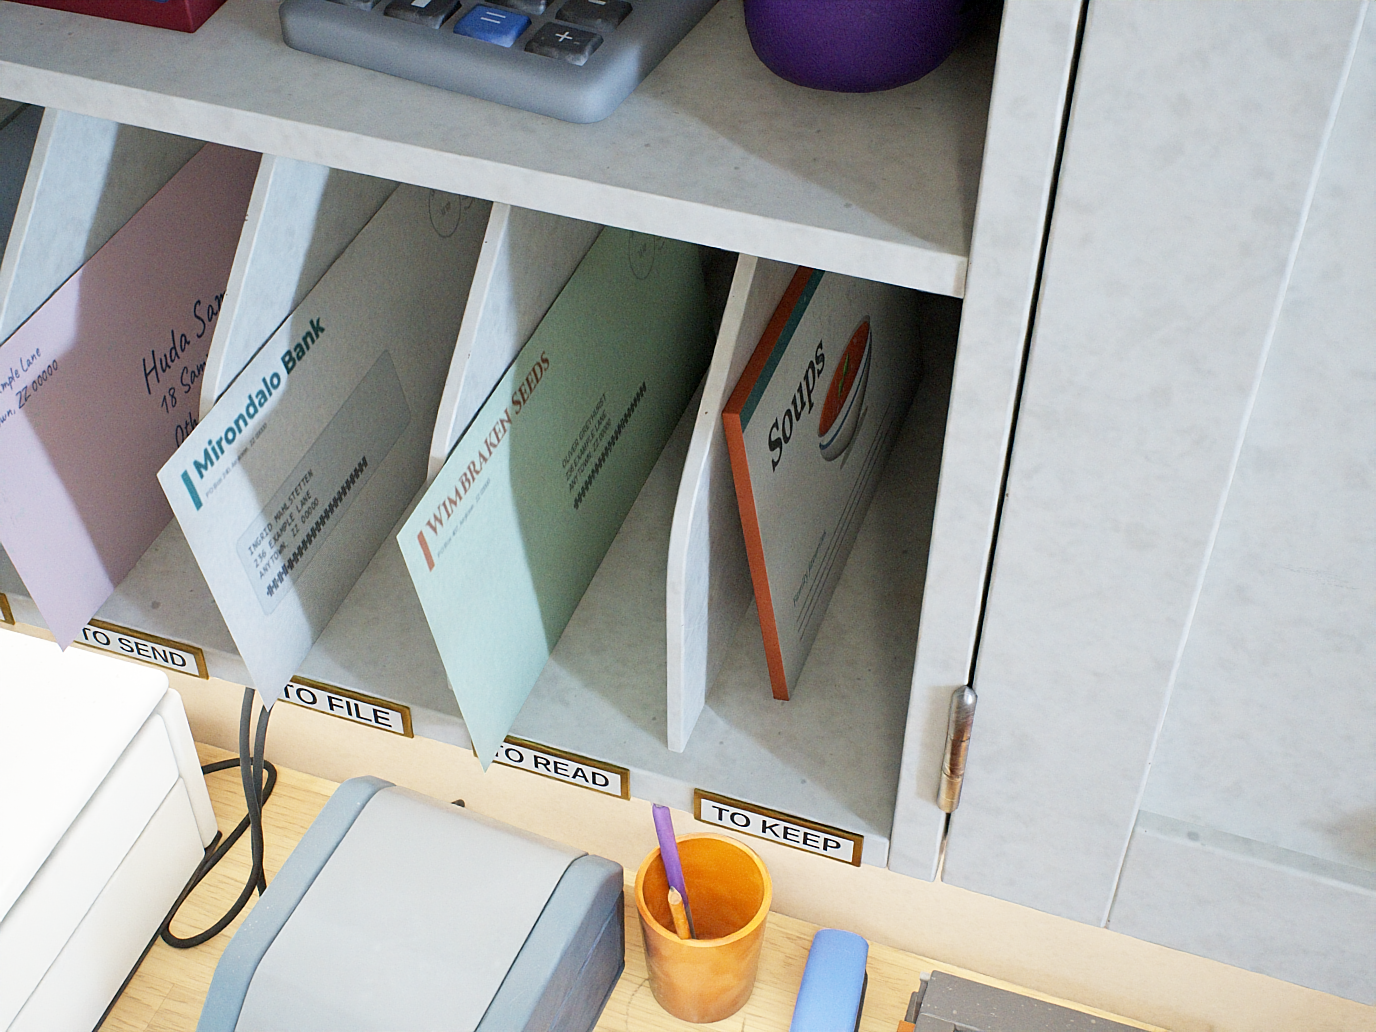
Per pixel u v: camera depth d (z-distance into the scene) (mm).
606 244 659
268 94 487
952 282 441
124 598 667
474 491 582
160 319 678
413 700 632
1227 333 422
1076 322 434
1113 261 419
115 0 510
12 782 1022
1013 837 567
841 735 622
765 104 485
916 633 656
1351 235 404
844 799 602
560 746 618
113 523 664
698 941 1036
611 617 661
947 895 1099
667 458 723
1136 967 1082
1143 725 515
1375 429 435
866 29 460
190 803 1148
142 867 1101
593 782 620
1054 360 443
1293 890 540
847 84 472
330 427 646
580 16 486
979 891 591
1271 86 379
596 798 1155
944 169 463
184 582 673
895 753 616
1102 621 494
